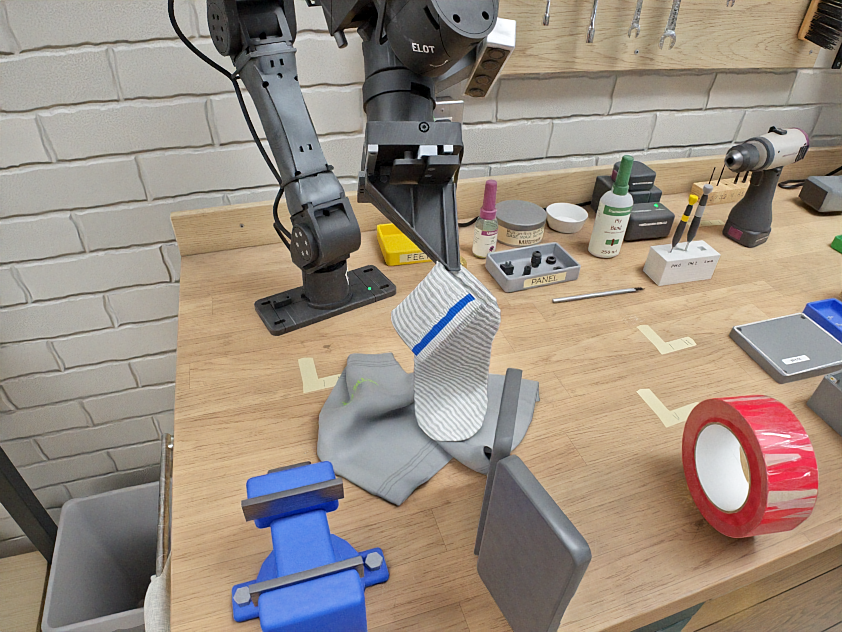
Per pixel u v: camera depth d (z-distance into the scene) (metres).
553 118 0.952
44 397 0.967
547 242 0.911
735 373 0.673
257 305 0.733
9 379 0.923
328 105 0.821
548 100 0.928
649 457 0.567
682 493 0.533
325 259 0.663
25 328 0.877
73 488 1.121
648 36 0.875
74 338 0.917
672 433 0.594
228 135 0.801
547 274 0.796
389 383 0.625
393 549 0.479
